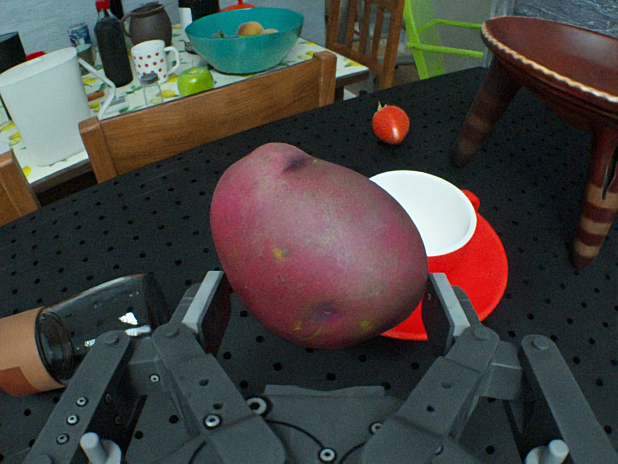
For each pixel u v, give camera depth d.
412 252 0.130
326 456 0.078
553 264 0.312
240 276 0.136
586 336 0.258
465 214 0.283
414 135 0.464
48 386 0.213
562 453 0.071
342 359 0.260
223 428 0.078
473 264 0.301
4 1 0.952
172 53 1.039
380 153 0.436
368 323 0.130
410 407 0.084
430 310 0.146
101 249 0.338
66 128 0.621
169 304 0.294
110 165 0.478
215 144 0.457
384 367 0.254
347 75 0.868
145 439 0.218
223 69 0.855
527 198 0.377
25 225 0.364
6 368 0.199
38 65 0.552
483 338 0.110
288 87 0.547
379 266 0.123
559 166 0.420
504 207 0.367
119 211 0.375
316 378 0.250
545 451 0.075
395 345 0.266
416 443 0.072
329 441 0.083
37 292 0.301
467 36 2.338
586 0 0.445
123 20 0.918
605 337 0.255
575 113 0.247
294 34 0.818
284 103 0.562
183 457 0.078
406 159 0.427
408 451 0.070
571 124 0.294
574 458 0.069
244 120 0.538
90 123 0.434
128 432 0.104
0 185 0.404
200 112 0.491
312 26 1.668
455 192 0.292
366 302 0.124
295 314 0.130
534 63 0.236
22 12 1.001
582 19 0.464
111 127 0.448
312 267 0.122
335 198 0.126
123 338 0.114
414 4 1.463
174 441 0.218
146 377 0.115
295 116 0.501
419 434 0.074
